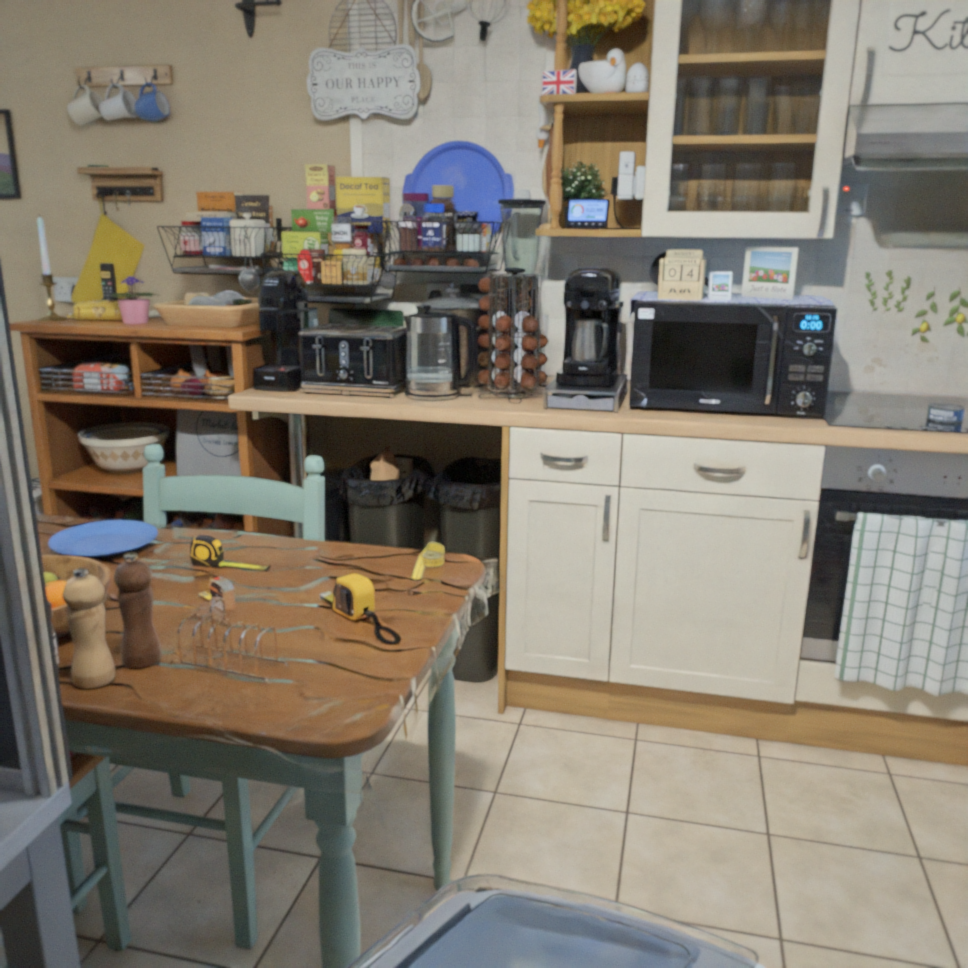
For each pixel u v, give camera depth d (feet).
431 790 5.975
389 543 8.695
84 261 10.466
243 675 4.113
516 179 9.052
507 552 8.062
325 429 10.337
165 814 5.589
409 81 8.814
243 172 9.721
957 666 7.254
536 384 8.252
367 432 10.224
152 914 5.986
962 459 6.968
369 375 8.157
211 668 4.168
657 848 6.680
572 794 7.310
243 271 9.151
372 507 8.592
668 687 8.017
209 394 8.874
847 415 7.576
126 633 4.192
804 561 7.418
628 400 8.235
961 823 7.002
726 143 7.737
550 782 7.466
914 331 8.574
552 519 7.853
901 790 7.410
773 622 7.642
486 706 8.649
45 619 2.829
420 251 9.007
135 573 4.102
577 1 7.886
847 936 5.862
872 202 8.356
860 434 7.038
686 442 7.375
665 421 7.373
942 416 7.309
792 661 7.680
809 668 7.730
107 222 10.117
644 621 7.915
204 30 9.396
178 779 7.125
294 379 8.443
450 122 9.046
